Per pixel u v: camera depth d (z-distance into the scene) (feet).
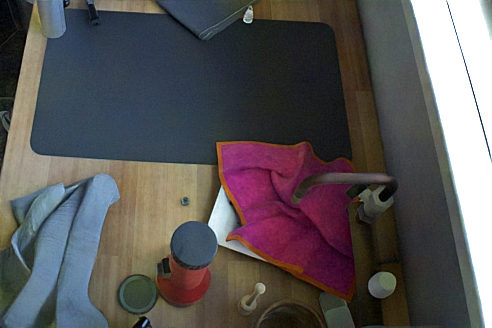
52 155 2.864
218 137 2.961
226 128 2.993
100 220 2.559
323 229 2.529
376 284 2.114
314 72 3.212
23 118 2.980
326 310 2.475
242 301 2.414
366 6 3.369
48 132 2.937
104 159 2.870
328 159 2.908
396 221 2.726
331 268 2.536
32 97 3.054
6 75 6.430
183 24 3.331
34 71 3.148
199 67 3.203
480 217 1.843
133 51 3.247
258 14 3.439
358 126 3.029
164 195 2.773
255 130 2.992
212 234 2.093
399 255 2.628
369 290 2.174
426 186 2.454
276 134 2.982
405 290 2.545
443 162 2.001
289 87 3.150
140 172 2.838
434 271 2.300
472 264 1.752
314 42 3.331
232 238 2.551
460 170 1.943
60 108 3.020
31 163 2.838
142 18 3.382
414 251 2.502
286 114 3.053
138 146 2.915
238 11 3.422
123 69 3.176
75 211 2.561
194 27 3.293
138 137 2.944
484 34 2.297
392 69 2.933
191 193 2.785
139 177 2.822
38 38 3.275
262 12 3.448
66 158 2.863
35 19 3.350
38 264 2.397
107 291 2.497
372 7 3.271
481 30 2.309
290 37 3.345
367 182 2.066
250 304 2.383
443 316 2.182
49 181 2.788
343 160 2.797
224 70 3.198
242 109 3.061
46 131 2.939
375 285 2.116
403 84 2.786
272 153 2.871
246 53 3.269
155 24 3.361
